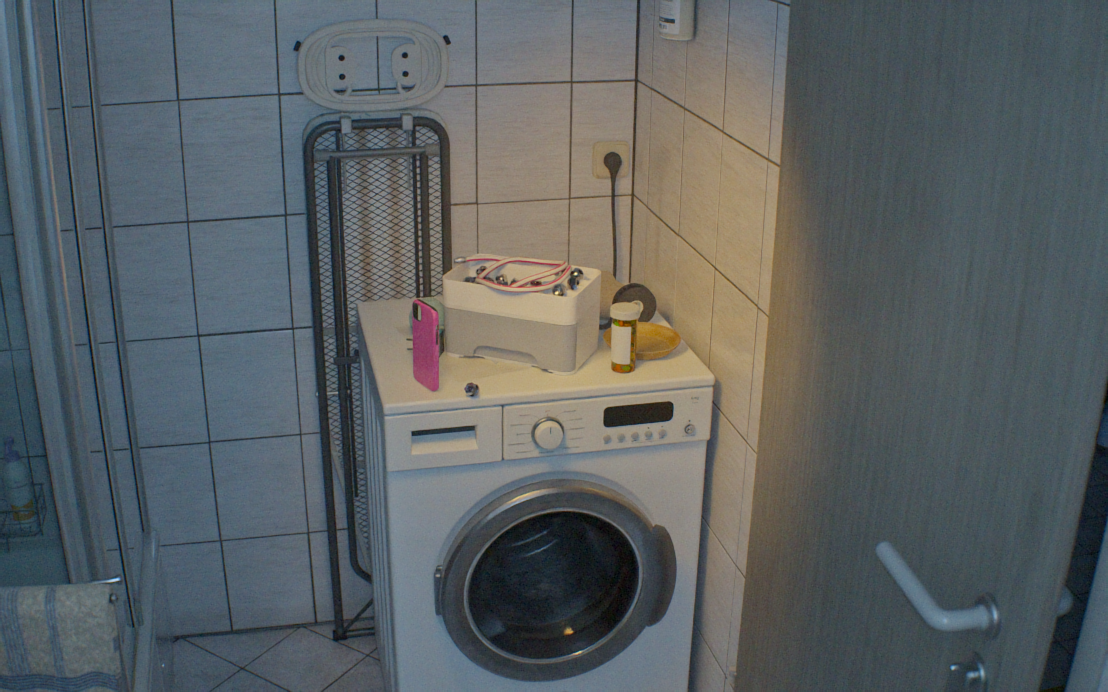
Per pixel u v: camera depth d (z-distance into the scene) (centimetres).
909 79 141.0
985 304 126.4
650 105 254.3
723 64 212.7
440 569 225.3
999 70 120.4
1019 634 121.1
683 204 239.1
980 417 128.5
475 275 236.2
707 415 225.3
